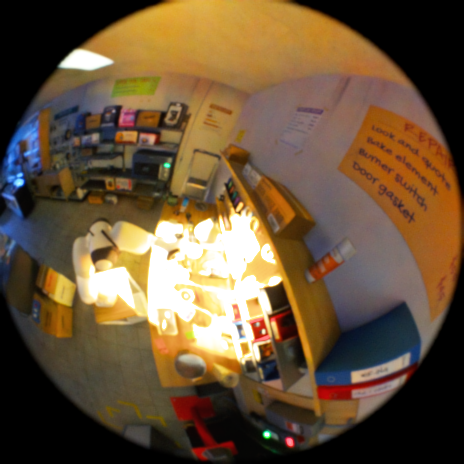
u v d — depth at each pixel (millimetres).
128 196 2221
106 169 1385
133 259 1492
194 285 887
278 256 369
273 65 300
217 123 1625
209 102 1268
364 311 161
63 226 795
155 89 774
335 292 315
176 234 653
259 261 792
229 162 942
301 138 529
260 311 596
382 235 172
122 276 624
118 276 604
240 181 689
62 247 649
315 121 399
